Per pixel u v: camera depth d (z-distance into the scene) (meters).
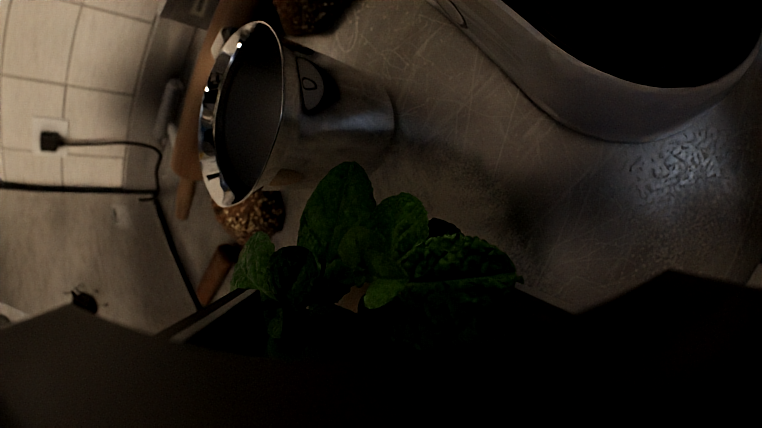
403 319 0.067
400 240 0.095
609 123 0.100
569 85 0.096
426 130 0.198
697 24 0.066
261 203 0.254
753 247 0.066
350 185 0.111
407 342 0.067
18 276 0.164
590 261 0.131
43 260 0.224
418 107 0.202
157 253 0.415
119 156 0.469
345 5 0.251
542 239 0.149
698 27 0.065
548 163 0.152
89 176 0.422
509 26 0.104
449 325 0.060
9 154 0.247
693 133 0.103
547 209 0.150
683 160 0.106
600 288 0.125
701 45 0.055
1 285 0.125
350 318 0.078
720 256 0.082
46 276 0.211
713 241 0.087
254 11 0.291
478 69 0.181
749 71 0.078
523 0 0.093
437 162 0.191
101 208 0.399
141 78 0.431
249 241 0.113
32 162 0.298
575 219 0.140
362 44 0.235
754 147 0.075
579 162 0.142
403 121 0.208
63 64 0.305
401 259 0.092
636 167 0.123
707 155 0.097
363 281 0.075
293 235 0.261
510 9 0.097
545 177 0.153
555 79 0.101
